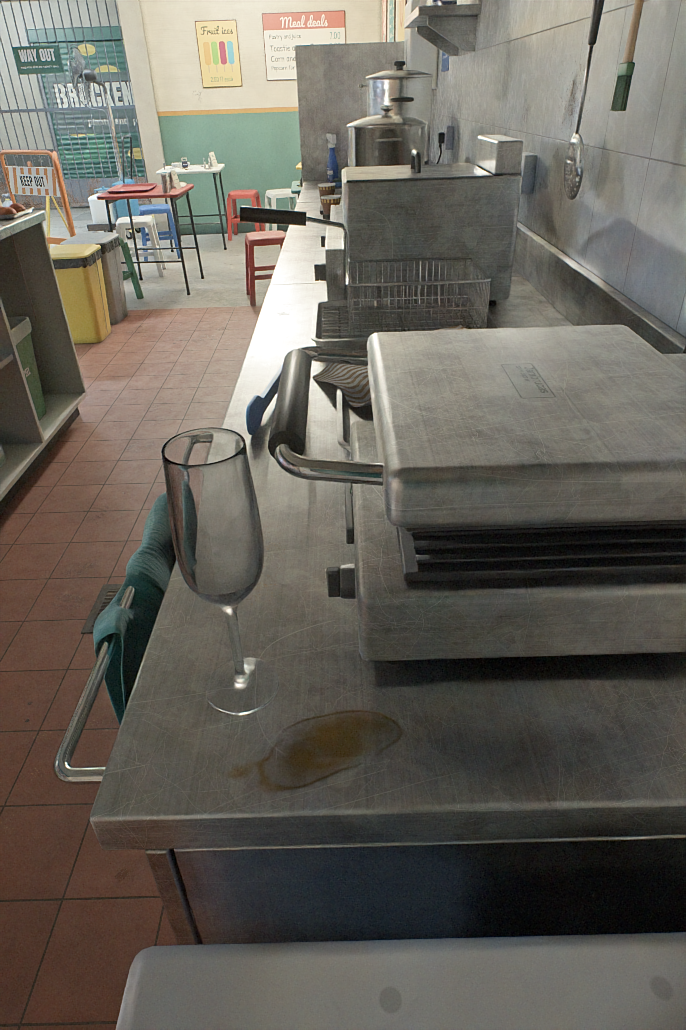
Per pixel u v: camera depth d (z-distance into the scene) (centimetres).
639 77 99.9
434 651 50.6
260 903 48.7
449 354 60.9
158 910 123.0
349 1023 37.0
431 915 49.9
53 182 549.5
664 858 45.9
